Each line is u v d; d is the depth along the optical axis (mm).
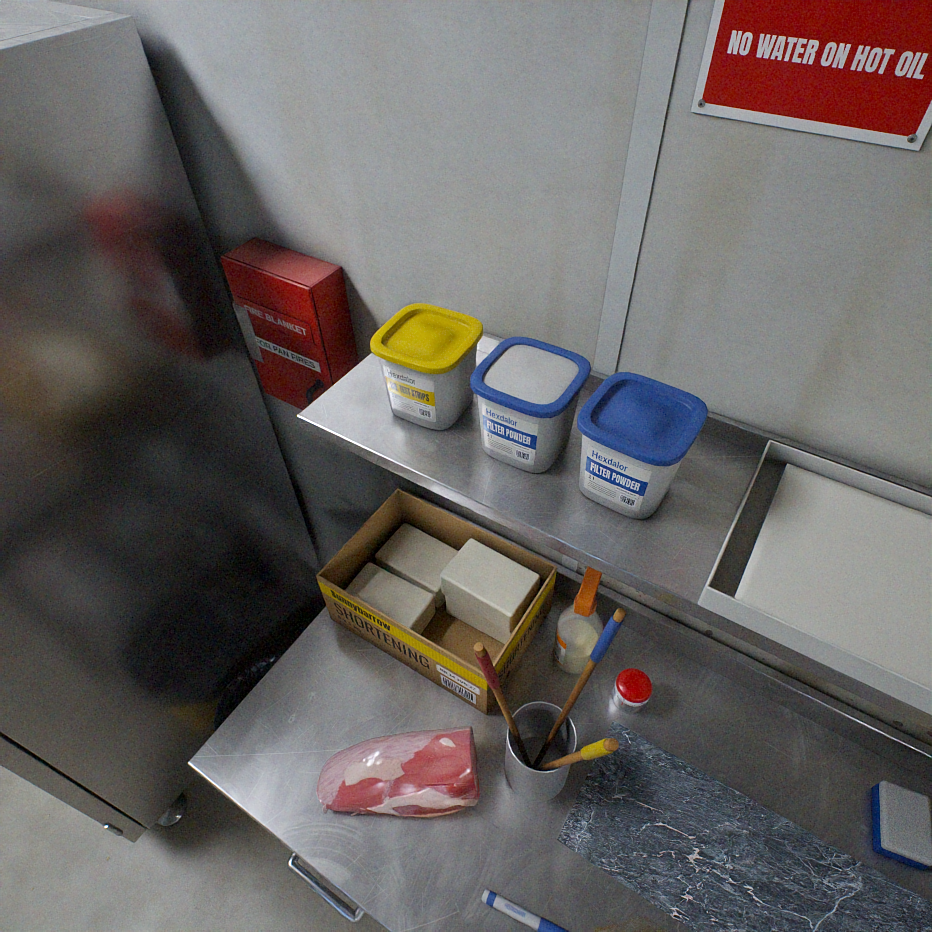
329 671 1161
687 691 1124
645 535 720
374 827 984
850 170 571
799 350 703
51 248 911
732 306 713
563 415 734
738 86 574
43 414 995
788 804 996
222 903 1670
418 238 902
